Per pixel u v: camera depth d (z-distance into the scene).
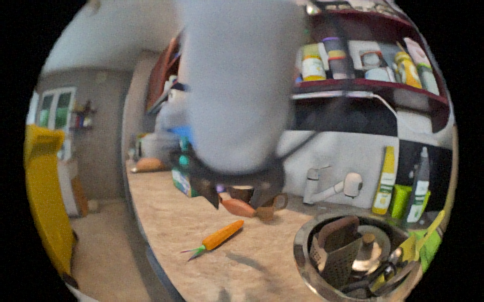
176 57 0.836
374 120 0.353
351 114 0.422
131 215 1.556
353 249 0.153
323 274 0.158
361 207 0.390
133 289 0.446
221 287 0.150
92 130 1.351
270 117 0.068
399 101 0.212
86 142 1.272
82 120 1.096
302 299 0.112
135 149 1.442
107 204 1.588
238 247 0.264
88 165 1.327
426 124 0.140
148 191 0.528
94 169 1.432
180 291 0.127
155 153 1.087
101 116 1.461
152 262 0.357
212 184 0.147
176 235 0.279
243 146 0.077
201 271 0.182
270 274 0.182
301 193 0.587
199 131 0.080
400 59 0.118
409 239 0.088
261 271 0.191
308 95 0.409
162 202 0.448
